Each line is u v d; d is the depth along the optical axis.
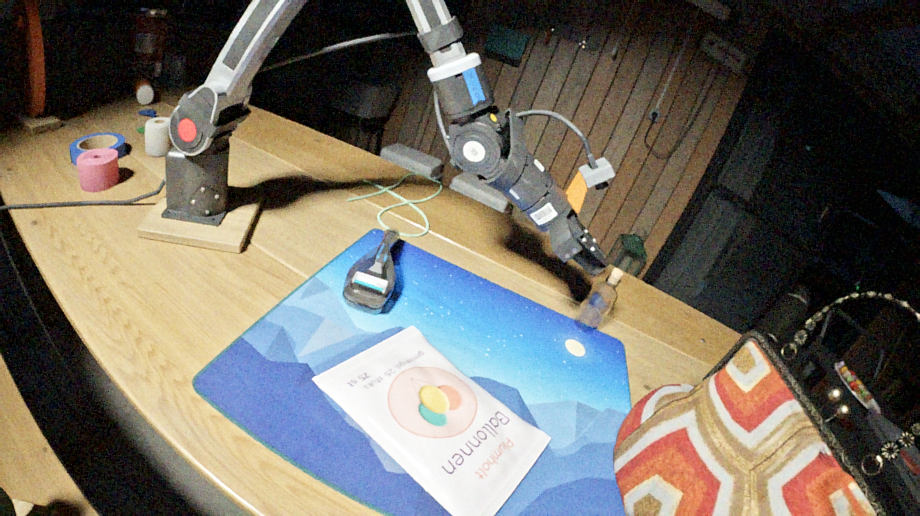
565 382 0.396
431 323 0.408
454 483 0.234
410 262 0.495
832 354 0.839
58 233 0.253
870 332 1.826
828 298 5.985
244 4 2.246
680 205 2.103
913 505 0.278
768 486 0.160
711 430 0.216
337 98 2.052
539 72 2.051
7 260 0.702
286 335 0.314
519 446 0.285
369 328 0.366
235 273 0.353
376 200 0.621
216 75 0.297
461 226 0.650
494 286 0.518
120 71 1.328
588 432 0.339
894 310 1.672
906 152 1.291
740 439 0.198
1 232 0.231
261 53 0.313
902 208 2.947
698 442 0.218
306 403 0.264
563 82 2.034
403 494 0.228
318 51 0.354
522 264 0.610
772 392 0.207
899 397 1.859
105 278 0.253
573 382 0.400
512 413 0.313
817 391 2.198
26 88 0.340
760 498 0.155
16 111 0.354
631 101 1.952
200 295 0.305
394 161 2.227
